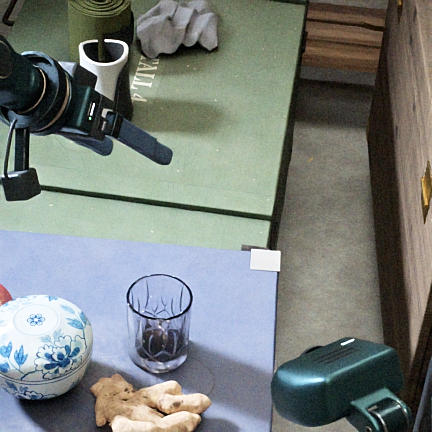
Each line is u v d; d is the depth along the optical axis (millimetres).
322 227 2757
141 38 2258
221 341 1609
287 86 2226
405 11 2350
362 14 3122
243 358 1591
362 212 2809
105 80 2018
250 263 1724
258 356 1596
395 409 898
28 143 1073
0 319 1469
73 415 1495
